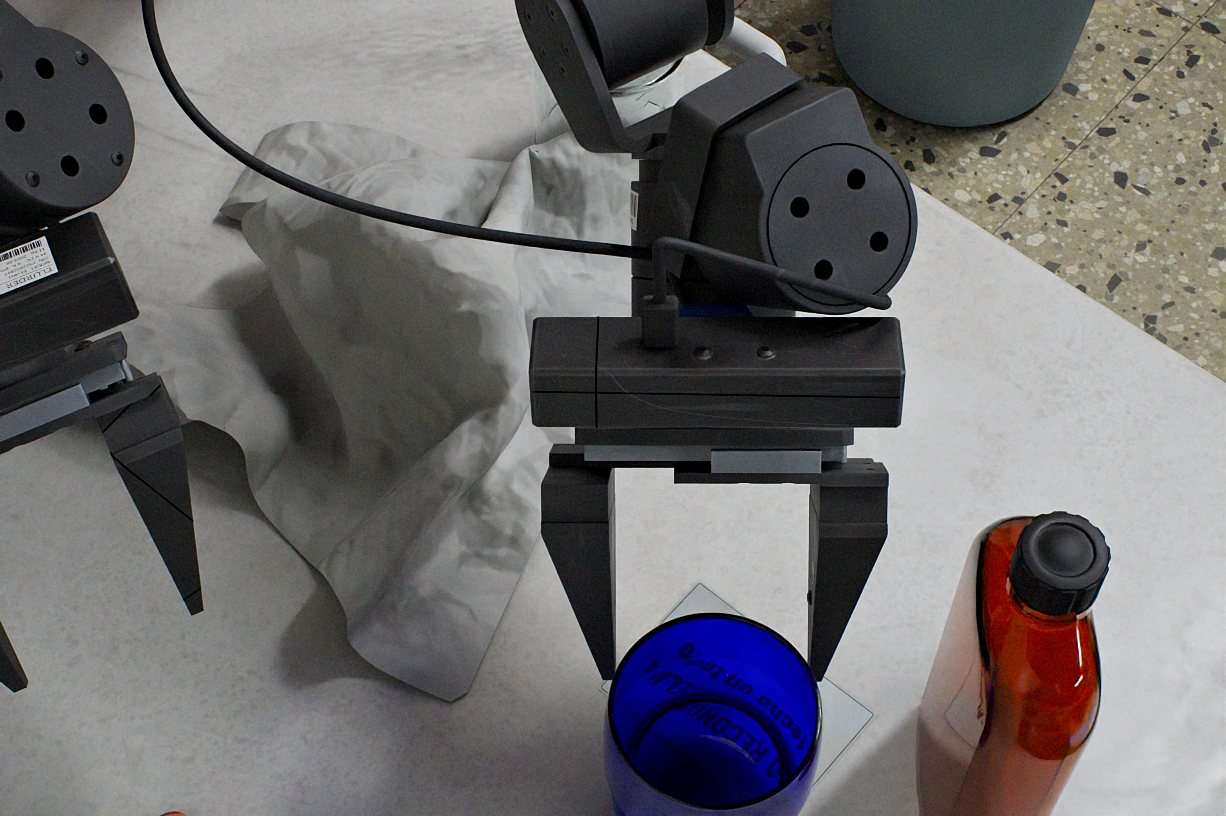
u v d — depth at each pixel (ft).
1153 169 7.131
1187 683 2.954
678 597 3.023
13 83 2.115
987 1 6.570
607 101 2.376
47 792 2.851
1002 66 6.883
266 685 2.942
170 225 3.388
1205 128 7.233
